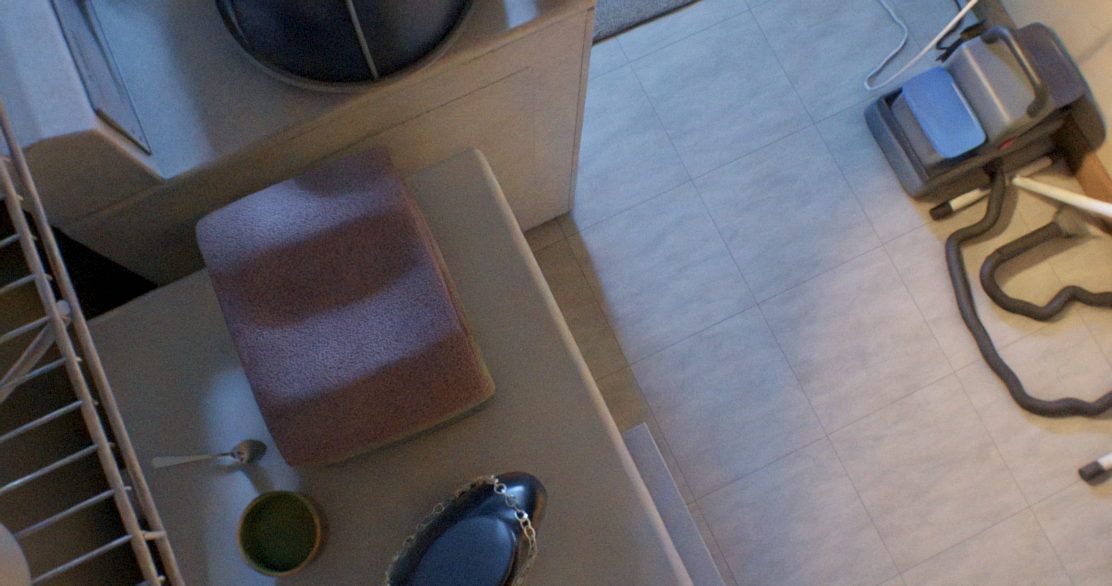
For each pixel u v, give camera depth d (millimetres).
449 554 814
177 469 1094
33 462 1055
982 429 1951
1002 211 2047
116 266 1631
